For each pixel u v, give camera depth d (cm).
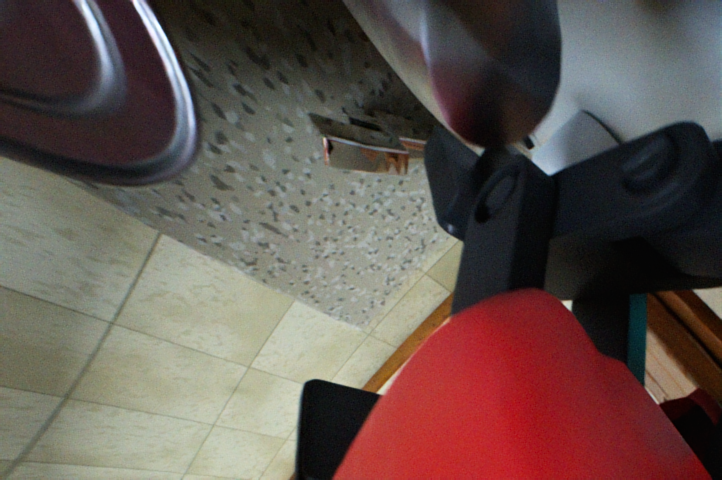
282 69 14.9
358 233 22.0
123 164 9.2
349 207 20.3
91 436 99.1
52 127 8.7
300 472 9.4
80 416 94.1
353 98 16.3
